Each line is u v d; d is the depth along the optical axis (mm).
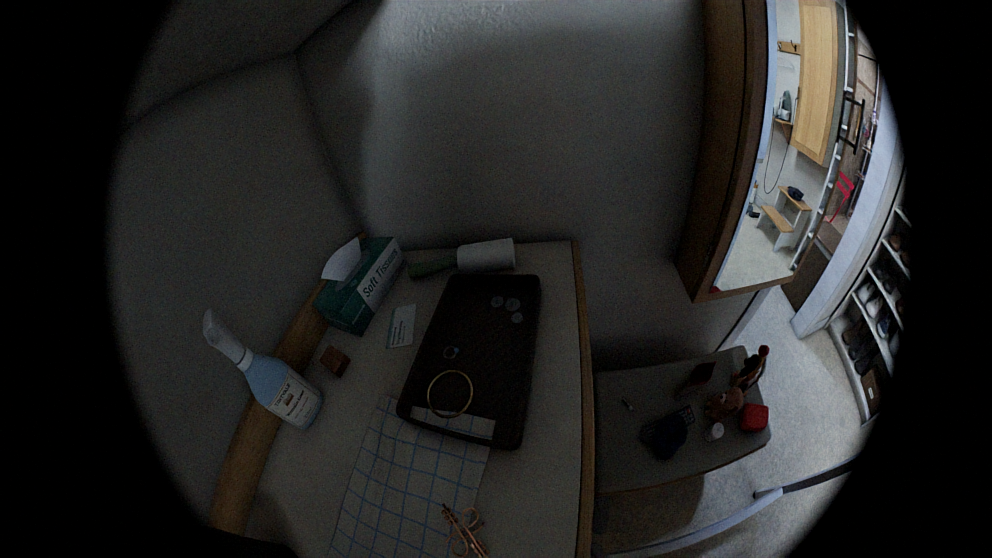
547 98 341
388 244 466
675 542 263
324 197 445
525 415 239
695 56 242
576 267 415
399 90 354
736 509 283
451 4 263
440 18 278
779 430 409
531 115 361
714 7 161
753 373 373
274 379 197
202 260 161
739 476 391
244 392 191
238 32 106
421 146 416
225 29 80
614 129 350
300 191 377
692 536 249
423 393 280
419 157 430
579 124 357
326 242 450
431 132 398
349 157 444
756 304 513
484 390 275
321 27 270
